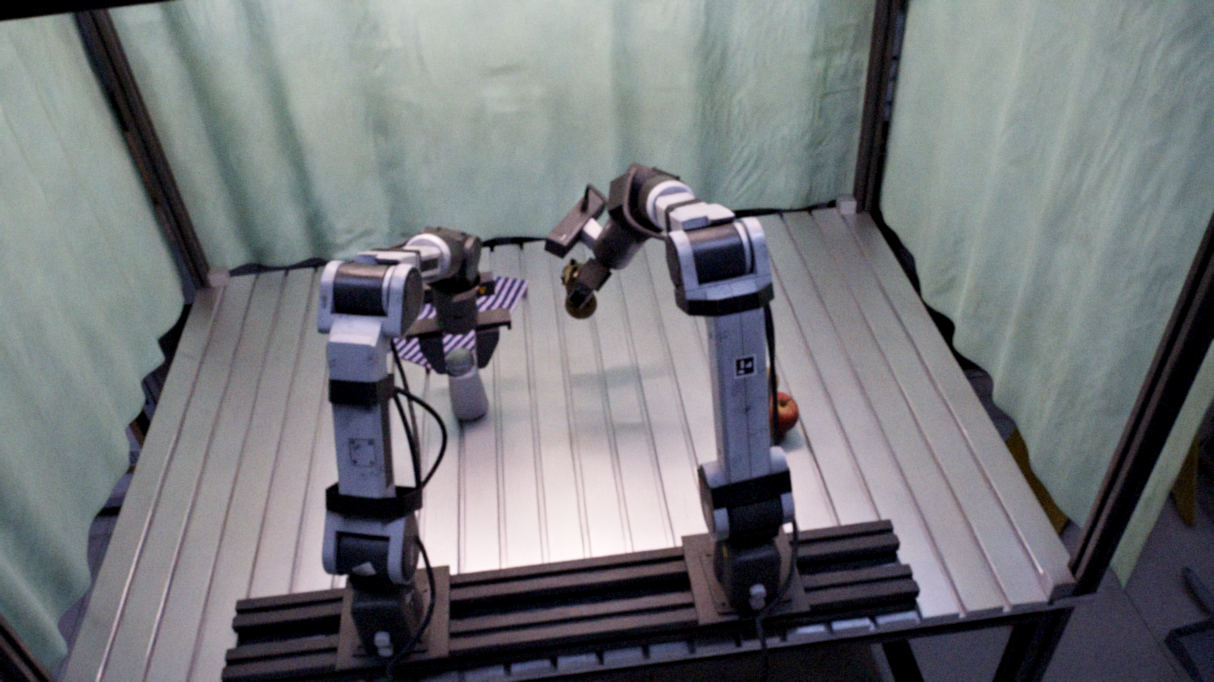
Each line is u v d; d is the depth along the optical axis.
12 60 1.237
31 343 1.209
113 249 1.507
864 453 1.333
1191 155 0.906
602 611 1.122
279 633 1.157
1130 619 2.059
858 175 1.739
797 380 1.454
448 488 1.337
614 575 1.159
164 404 1.511
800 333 1.554
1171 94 0.921
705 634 1.126
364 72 1.570
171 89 1.553
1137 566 2.159
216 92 1.553
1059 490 1.230
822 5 1.557
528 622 1.118
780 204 1.807
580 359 1.525
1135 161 0.989
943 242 1.486
